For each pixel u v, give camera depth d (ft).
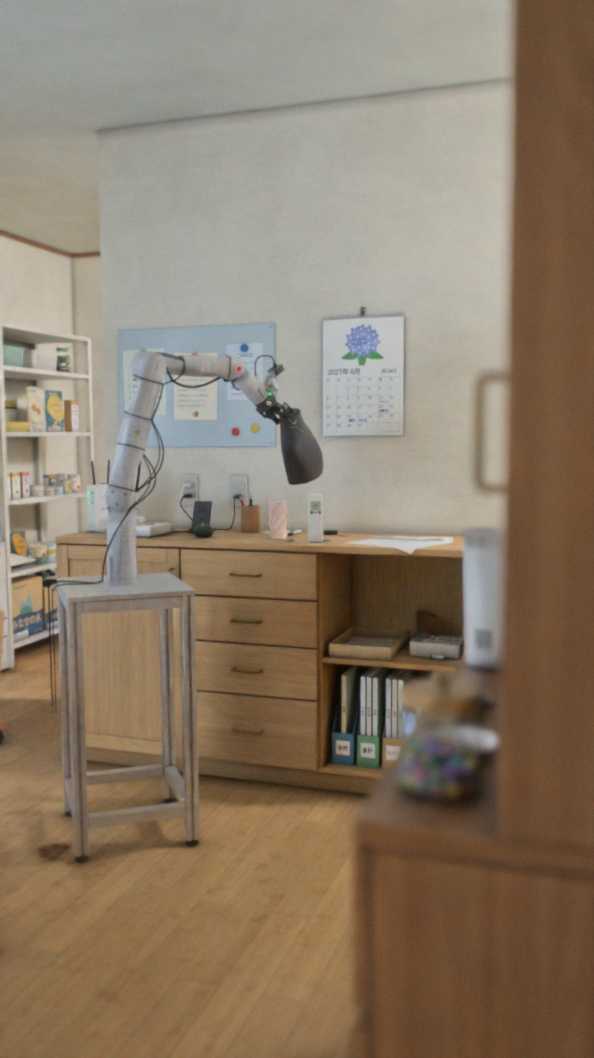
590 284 2.687
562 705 2.828
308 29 9.667
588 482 2.742
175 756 11.738
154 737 11.832
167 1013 6.922
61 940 7.939
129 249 12.858
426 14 9.336
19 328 17.320
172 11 9.235
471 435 11.606
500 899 2.949
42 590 18.589
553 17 2.649
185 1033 6.688
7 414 18.405
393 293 11.746
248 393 10.495
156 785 11.469
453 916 3.004
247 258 12.322
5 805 10.869
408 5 9.137
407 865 3.038
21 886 8.901
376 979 3.112
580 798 2.838
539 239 2.720
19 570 17.679
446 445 11.717
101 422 21.613
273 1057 6.423
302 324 12.167
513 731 2.884
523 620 2.841
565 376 2.733
